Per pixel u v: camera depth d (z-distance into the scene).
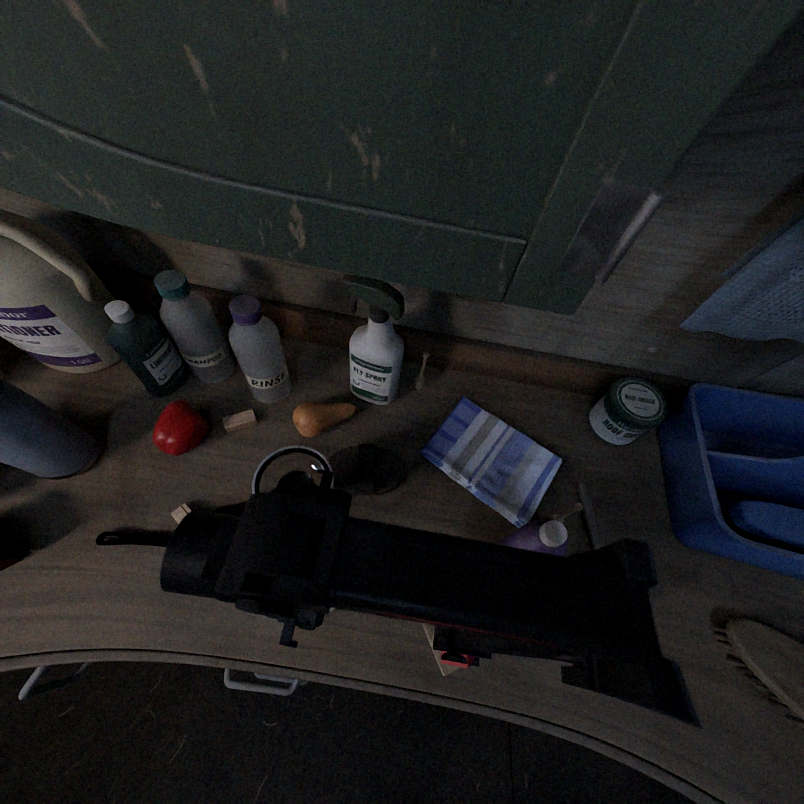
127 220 0.311
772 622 0.723
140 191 0.289
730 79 0.203
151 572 0.654
